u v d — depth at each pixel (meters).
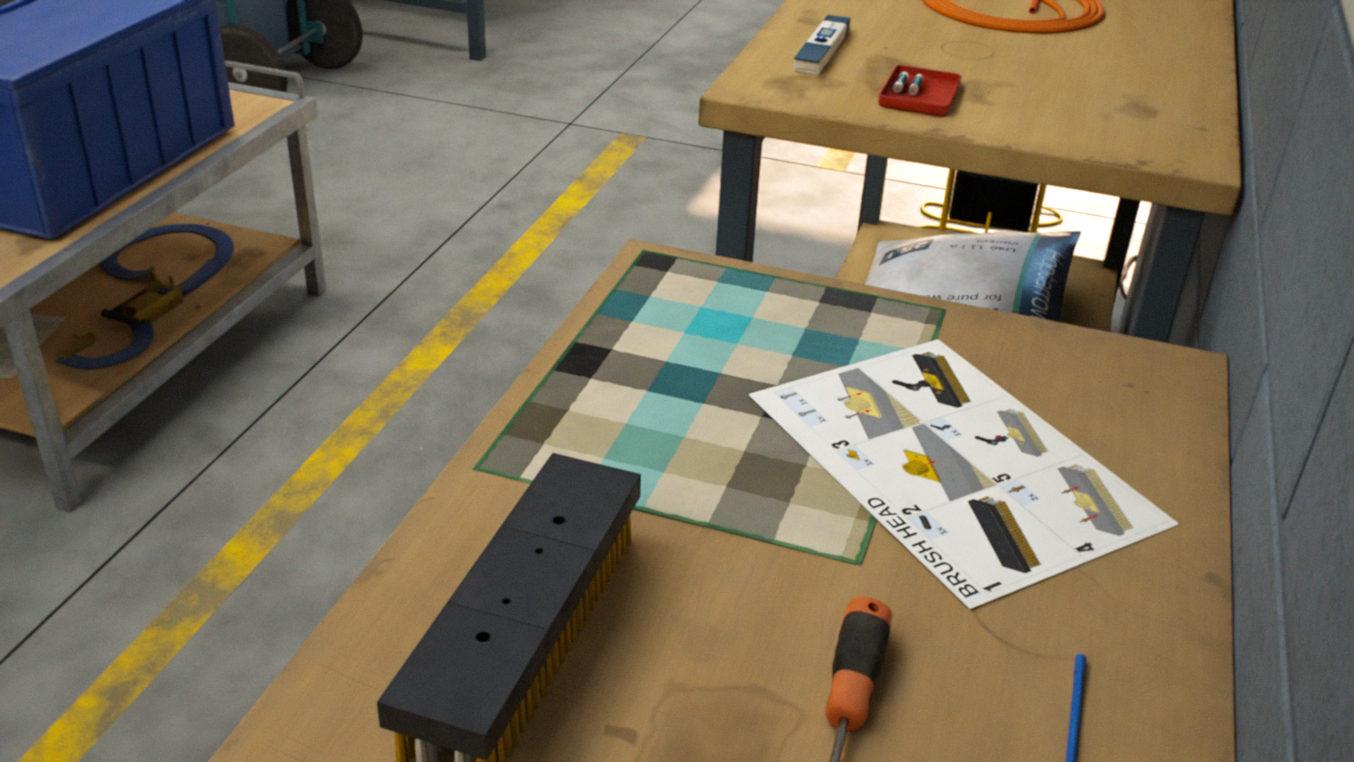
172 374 2.396
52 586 2.064
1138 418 1.147
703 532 1.000
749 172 1.562
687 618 0.923
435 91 3.803
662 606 0.932
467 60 4.017
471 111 3.691
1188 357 1.234
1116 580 0.972
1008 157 1.429
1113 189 1.409
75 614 2.015
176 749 1.810
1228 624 0.938
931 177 3.441
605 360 1.191
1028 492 1.052
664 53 4.130
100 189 2.197
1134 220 2.575
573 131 3.602
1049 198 3.362
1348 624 0.660
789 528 1.005
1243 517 0.995
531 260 2.991
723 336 1.233
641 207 3.234
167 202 2.280
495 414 1.117
